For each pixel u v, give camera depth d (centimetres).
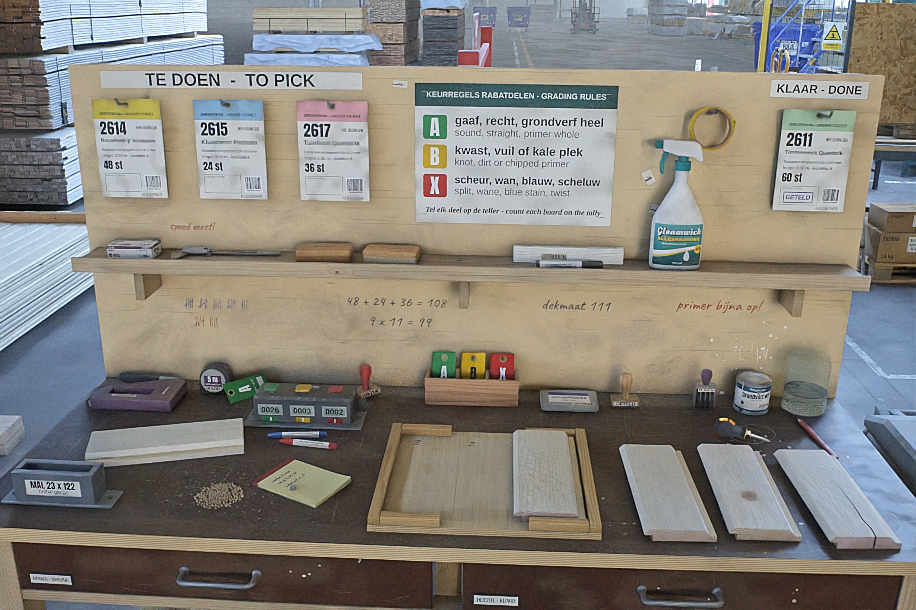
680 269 183.9
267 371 205.6
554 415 191.6
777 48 665.6
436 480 163.0
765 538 147.1
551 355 200.8
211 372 197.4
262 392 186.6
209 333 203.3
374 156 188.2
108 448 170.5
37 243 521.4
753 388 190.4
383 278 183.2
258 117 184.2
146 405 190.7
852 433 184.3
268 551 146.9
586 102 182.3
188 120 187.7
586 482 159.7
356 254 193.7
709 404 195.0
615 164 186.2
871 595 147.2
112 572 153.4
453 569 154.4
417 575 150.2
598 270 180.4
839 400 409.5
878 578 146.0
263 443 178.2
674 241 182.0
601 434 183.4
